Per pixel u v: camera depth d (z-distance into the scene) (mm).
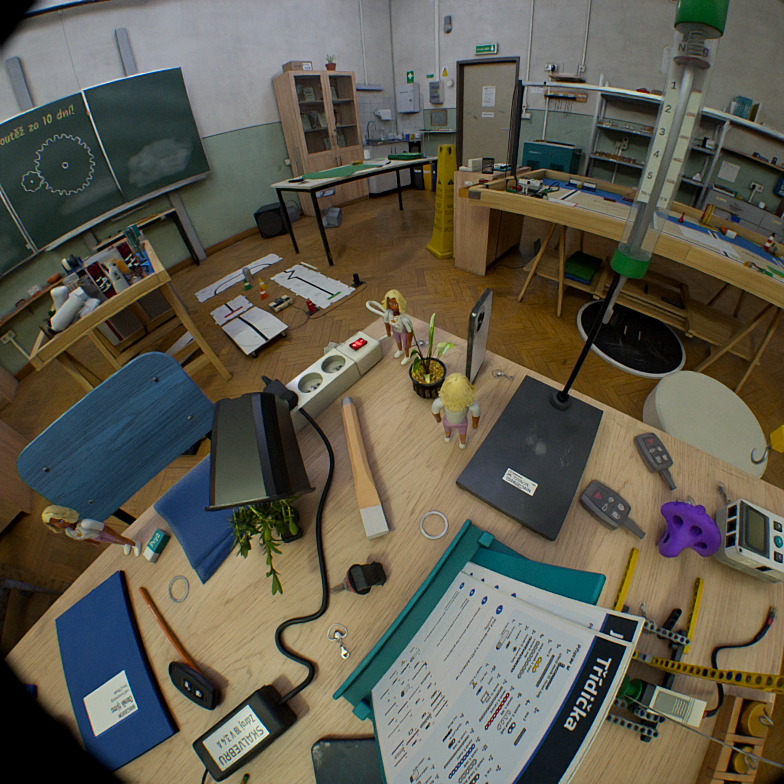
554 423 355
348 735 121
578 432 343
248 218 2957
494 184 1369
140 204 1833
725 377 1328
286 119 2580
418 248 2496
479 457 322
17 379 1132
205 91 1790
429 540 266
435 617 196
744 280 765
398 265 2242
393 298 373
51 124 765
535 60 2485
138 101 1287
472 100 3324
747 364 1137
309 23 2122
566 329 1639
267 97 2352
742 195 2103
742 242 1224
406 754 76
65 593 127
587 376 1362
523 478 301
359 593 203
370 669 167
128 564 189
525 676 90
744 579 189
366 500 282
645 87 2067
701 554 198
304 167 2951
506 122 3308
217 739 81
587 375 1367
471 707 90
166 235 2203
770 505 244
